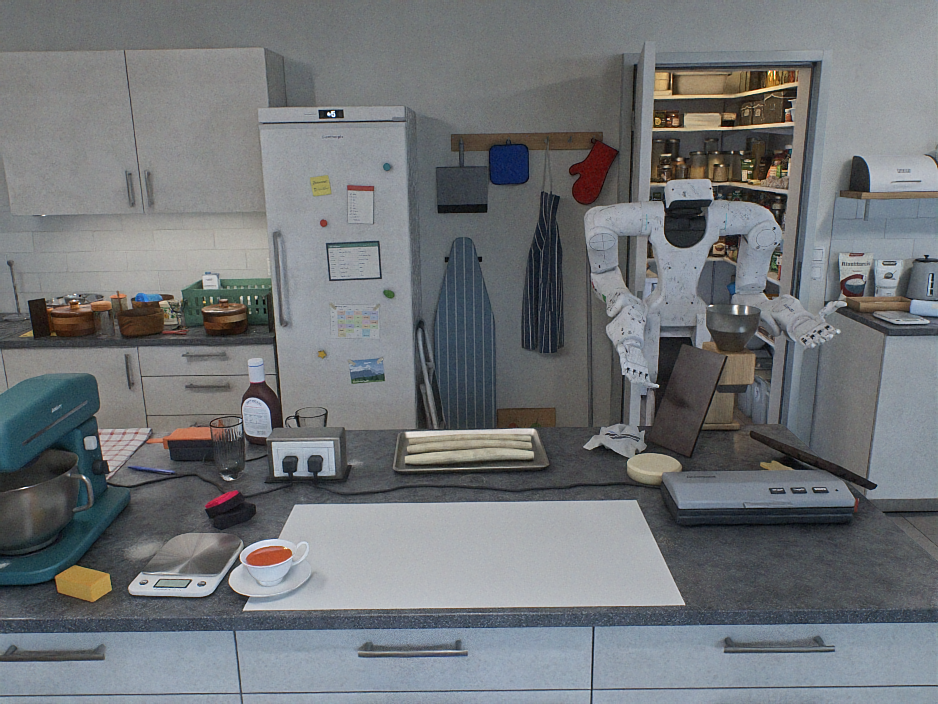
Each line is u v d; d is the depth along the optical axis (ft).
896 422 11.307
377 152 10.246
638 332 6.947
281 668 4.588
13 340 11.077
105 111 11.054
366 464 6.507
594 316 12.993
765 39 11.860
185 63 10.883
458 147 12.235
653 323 7.591
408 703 4.648
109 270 12.798
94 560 5.043
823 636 4.518
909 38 11.848
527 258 12.744
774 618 4.398
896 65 11.949
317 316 10.824
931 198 12.443
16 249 12.713
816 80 11.964
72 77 10.937
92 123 11.098
